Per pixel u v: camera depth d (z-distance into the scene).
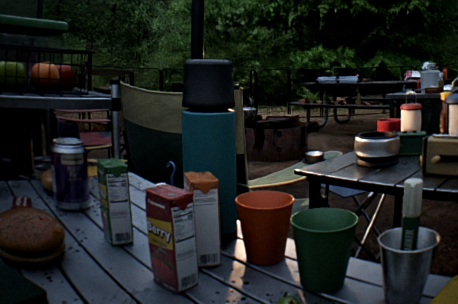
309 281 0.348
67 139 0.601
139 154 1.336
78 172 0.554
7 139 1.683
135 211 0.586
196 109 0.517
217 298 0.332
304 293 0.344
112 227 0.441
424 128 2.836
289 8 12.378
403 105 1.305
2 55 1.316
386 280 0.308
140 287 0.338
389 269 0.305
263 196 0.487
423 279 0.295
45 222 0.377
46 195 0.591
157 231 0.357
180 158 1.193
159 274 0.350
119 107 0.889
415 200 0.322
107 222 0.444
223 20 11.864
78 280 0.326
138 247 0.444
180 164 1.194
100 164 0.468
